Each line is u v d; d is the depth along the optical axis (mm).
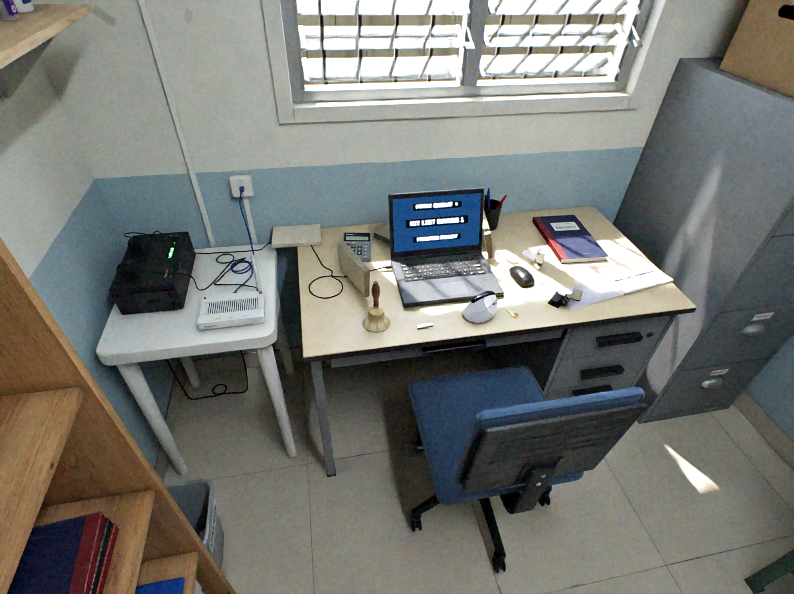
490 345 1416
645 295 1482
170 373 1945
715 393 1936
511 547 1588
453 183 1722
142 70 1283
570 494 1738
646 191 1790
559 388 1662
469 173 1707
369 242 1644
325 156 1554
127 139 1394
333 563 1533
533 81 1598
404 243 1534
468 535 1614
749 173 1363
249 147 1483
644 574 1536
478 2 1377
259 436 1885
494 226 1738
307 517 1644
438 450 1378
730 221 1442
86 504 909
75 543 796
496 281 1481
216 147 1462
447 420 1454
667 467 1834
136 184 1490
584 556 1573
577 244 1658
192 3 1205
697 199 1557
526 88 1581
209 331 1343
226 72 1328
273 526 1617
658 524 1663
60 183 1250
